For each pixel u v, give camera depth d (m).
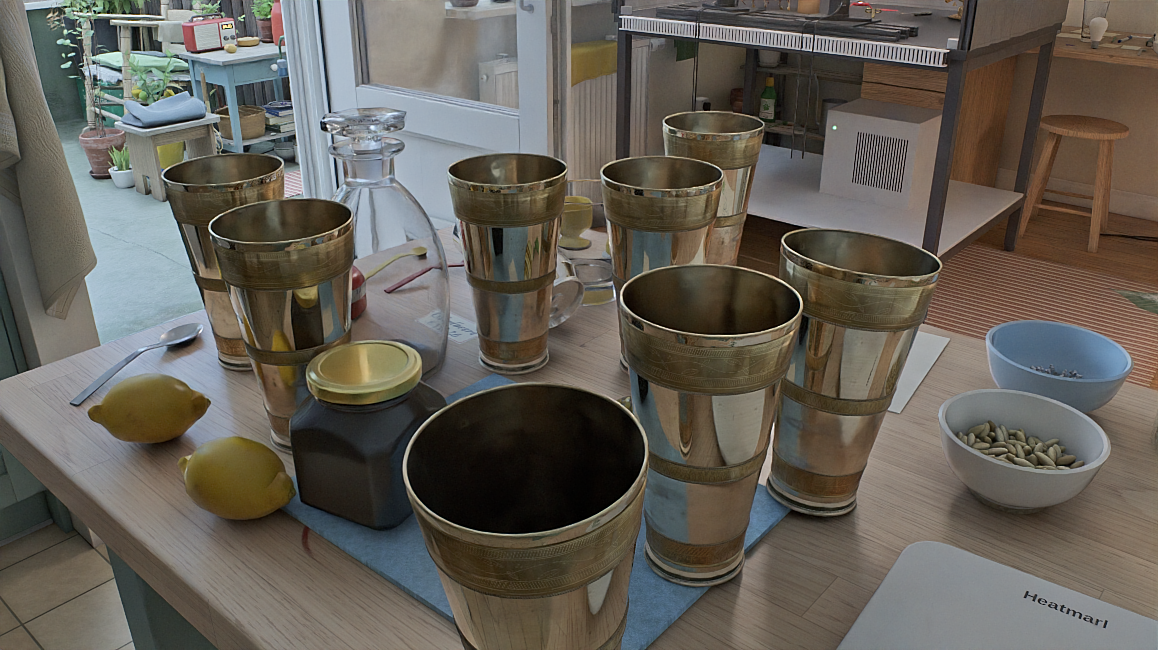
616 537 0.323
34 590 1.824
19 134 1.557
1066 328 0.700
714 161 0.798
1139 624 0.452
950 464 0.572
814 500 0.557
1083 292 3.160
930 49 2.582
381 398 0.517
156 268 3.413
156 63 4.761
